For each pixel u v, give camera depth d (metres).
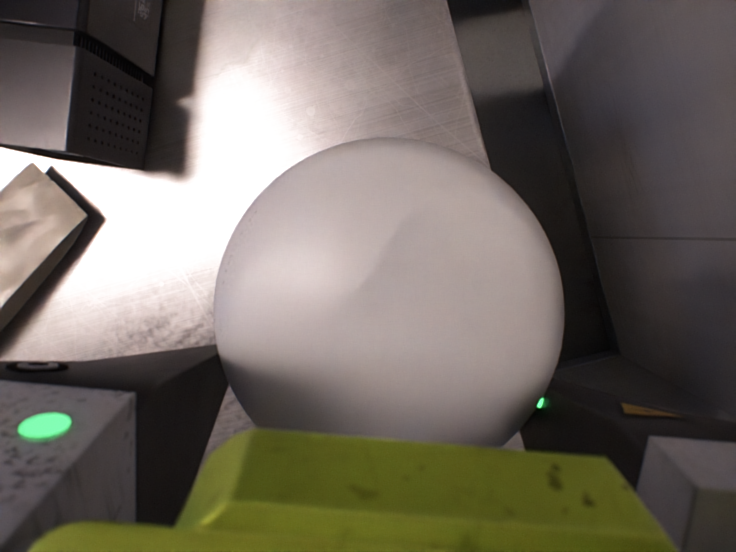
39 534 0.050
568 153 1.114
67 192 0.297
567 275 1.171
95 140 0.242
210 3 0.287
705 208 0.683
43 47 0.223
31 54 0.223
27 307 0.301
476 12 1.154
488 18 1.153
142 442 0.075
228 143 0.291
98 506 0.063
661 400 0.860
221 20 0.288
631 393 0.920
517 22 1.150
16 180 0.285
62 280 0.299
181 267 0.295
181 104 0.291
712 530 0.064
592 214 1.079
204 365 0.104
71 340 0.301
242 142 0.290
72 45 0.223
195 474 0.105
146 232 0.295
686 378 0.860
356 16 0.284
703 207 0.687
